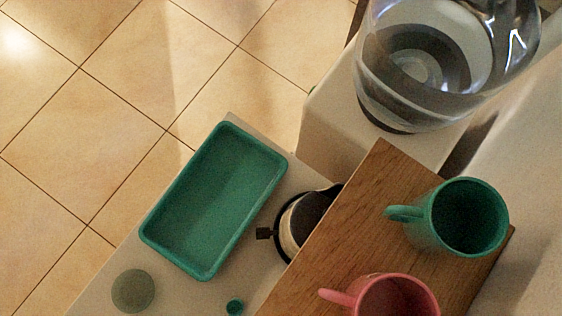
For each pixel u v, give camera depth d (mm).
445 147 899
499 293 445
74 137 1889
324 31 2038
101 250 1775
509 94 976
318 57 2004
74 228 1795
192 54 1996
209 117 1923
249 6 2063
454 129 909
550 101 688
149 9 2049
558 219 433
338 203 509
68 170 1853
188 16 2043
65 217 1805
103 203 1822
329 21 2051
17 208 1810
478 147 922
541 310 363
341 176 1205
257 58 1998
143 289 882
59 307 1718
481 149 888
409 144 900
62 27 2017
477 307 469
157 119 1917
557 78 731
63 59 1978
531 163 593
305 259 492
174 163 1870
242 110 1934
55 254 1768
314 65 1994
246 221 885
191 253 898
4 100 1925
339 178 1237
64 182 1841
